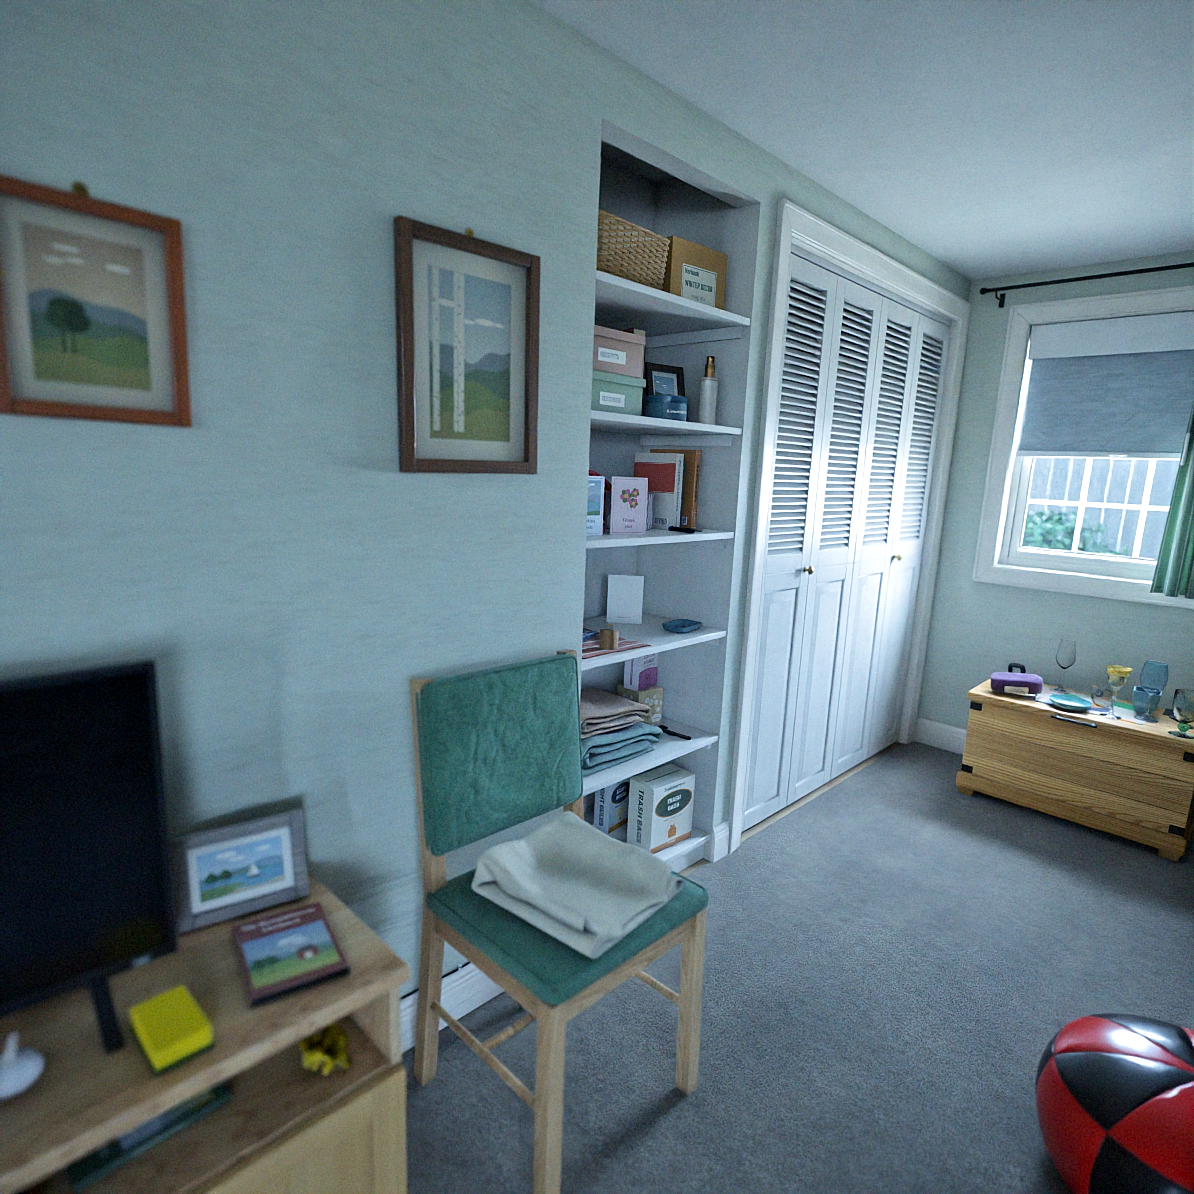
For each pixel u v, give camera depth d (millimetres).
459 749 1449
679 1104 1537
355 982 1063
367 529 1385
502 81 1437
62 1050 922
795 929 2145
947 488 3506
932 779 3265
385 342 1350
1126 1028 1443
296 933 1145
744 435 2235
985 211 2479
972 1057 1695
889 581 3288
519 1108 1511
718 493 2314
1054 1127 1349
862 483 2932
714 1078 1606
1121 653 3088
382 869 1536
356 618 1399
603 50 1604
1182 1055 1361
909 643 3592
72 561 1060
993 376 3315
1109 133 1898
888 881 2422
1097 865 2581
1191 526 2777
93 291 1020
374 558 1406
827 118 1881
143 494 1110
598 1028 1736
